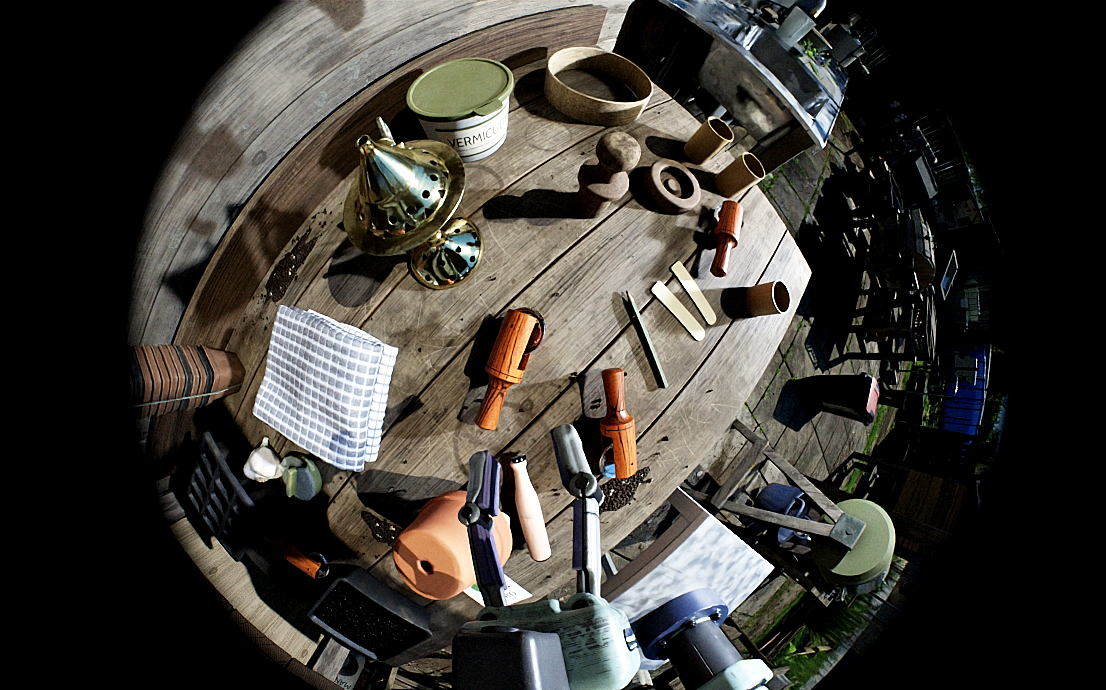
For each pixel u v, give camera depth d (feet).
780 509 2.431
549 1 0.648
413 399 0.873
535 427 0.941
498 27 0.645
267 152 0.423
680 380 1.047
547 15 0.689
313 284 0.783
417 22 0.450
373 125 0.699
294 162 0.516
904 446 6.229
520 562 0.908
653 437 1.022
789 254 1.223
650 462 1.018
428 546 0.478
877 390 3.085
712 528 0.917
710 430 1.075
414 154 0.406
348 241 0.818
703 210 1.097
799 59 1.320
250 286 0.654
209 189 0.291
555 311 0.966
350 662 1.944
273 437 0.705
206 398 0.443
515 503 0.917
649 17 1.245
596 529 0.272
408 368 0.866
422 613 0.742
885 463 3.990
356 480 0.793
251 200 0.461
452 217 0.858
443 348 0.893
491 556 0.269
